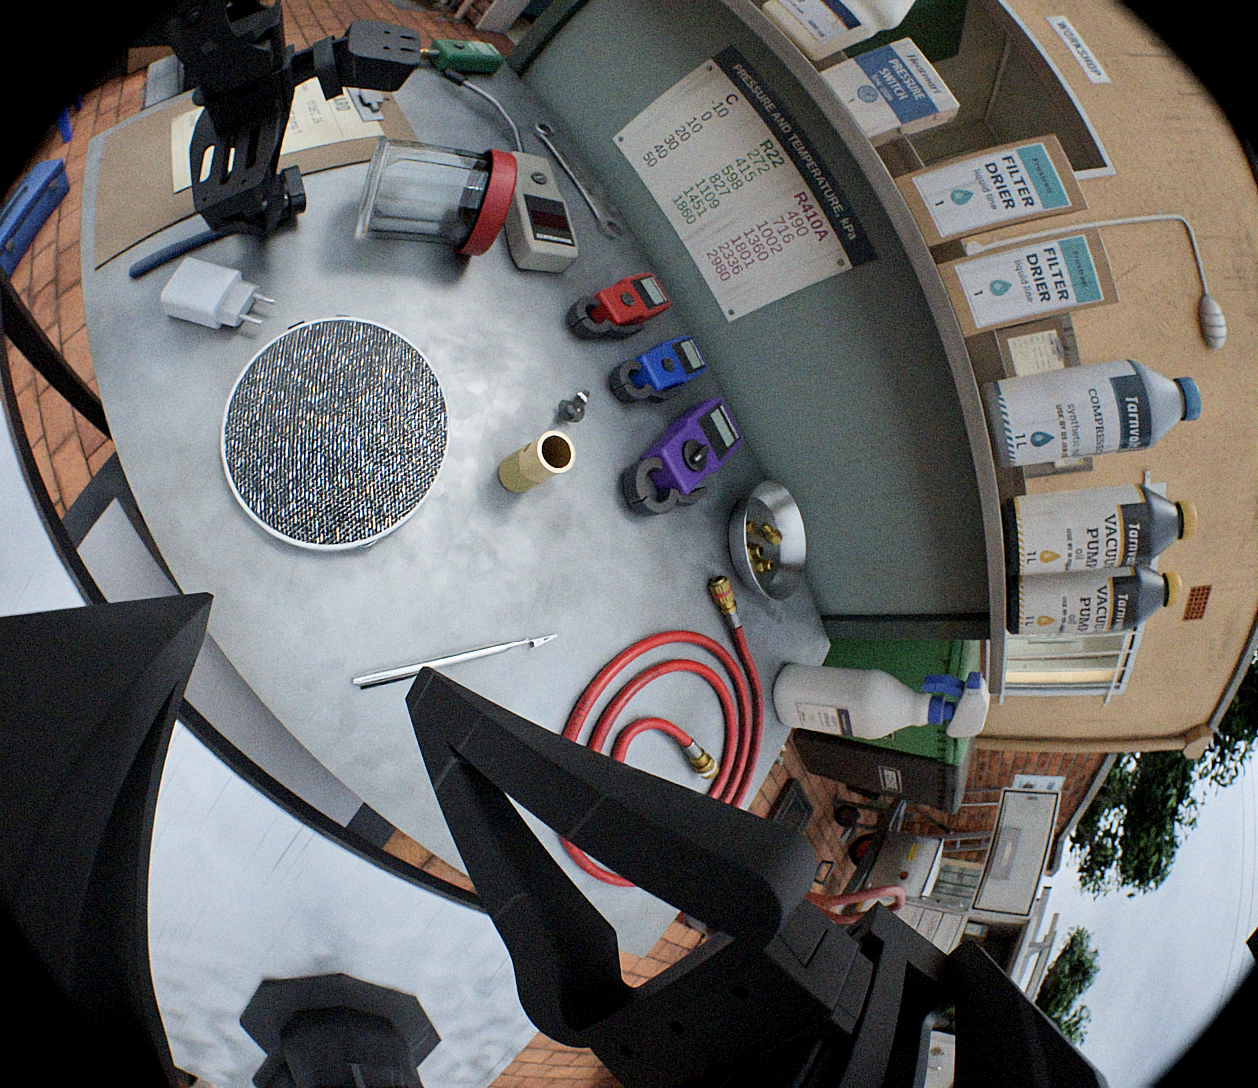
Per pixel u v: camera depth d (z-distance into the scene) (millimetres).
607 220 389
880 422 426
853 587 594
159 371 128
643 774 62
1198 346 402
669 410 440
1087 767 1607
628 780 57
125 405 112
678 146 329
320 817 240
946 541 453
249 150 82
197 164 59
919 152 2310
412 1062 146
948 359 260
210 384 159
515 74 301
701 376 484
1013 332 973
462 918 272
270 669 187
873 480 476
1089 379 201
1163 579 219
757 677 495
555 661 329
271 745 545
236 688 515
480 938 278
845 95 169
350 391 220
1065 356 873
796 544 556
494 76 281
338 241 209
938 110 138
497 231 242
